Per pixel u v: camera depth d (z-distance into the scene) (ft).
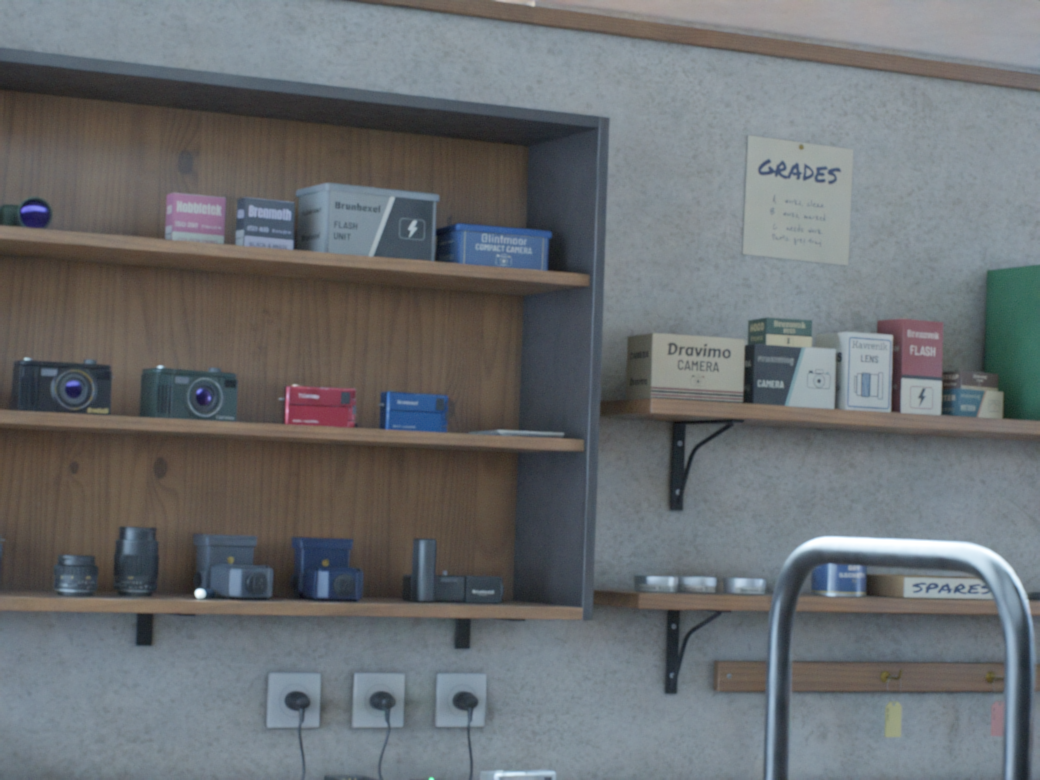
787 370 13.249
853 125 14.123
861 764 14.024
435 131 12.777
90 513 12.078
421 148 12.903
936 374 13.715
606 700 13.327
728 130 13.761
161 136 12.290
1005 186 14.576
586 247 12.523
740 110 13.799
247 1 12.550
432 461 12.879
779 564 13.825
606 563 13.351
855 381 13.432
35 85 11.787
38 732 11.975
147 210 12.248
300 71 12.664
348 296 12.701
